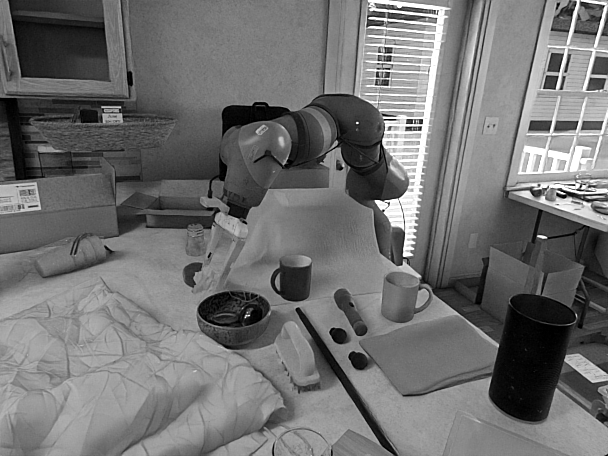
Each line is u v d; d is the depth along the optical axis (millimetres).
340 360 863
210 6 2008
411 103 2614
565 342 677
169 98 2076
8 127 1848
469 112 2713
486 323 2708
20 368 639
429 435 692
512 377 718
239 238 969
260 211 1314
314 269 1257
